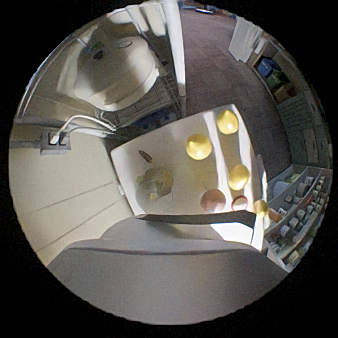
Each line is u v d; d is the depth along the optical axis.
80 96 0.275
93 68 0.238
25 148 0.102
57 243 0.121
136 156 0.378
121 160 0.386
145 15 0.254
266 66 0.768
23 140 0.087
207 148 0.286
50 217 0.144
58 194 0.202
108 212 0.385
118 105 0.392
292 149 1.029
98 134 0.443
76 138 0.336
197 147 0.280
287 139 1.084
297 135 0.808
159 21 0.368
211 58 1.155
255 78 1.089
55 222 0.153
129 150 0.380
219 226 0.342
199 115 0.349
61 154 0.247
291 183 0.798
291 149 1.054
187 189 0.365
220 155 0.348
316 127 0.366
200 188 0.360
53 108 0.215
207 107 1.224
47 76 0.128
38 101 0.130
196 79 1.212
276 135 1.117
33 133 0.134
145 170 0.377
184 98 0.433
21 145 0.079
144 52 0.244
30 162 0.121
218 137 0.346
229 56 1.108
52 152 0.200
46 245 0.080
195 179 0.361
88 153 0.390
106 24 0.208
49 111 0.197
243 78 1.122
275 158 1.139
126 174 0.386
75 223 0.220
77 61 0.305
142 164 0.377
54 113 0.223
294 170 0.993
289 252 0.190
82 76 0.251
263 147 1.160
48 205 0.153
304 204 0.423
